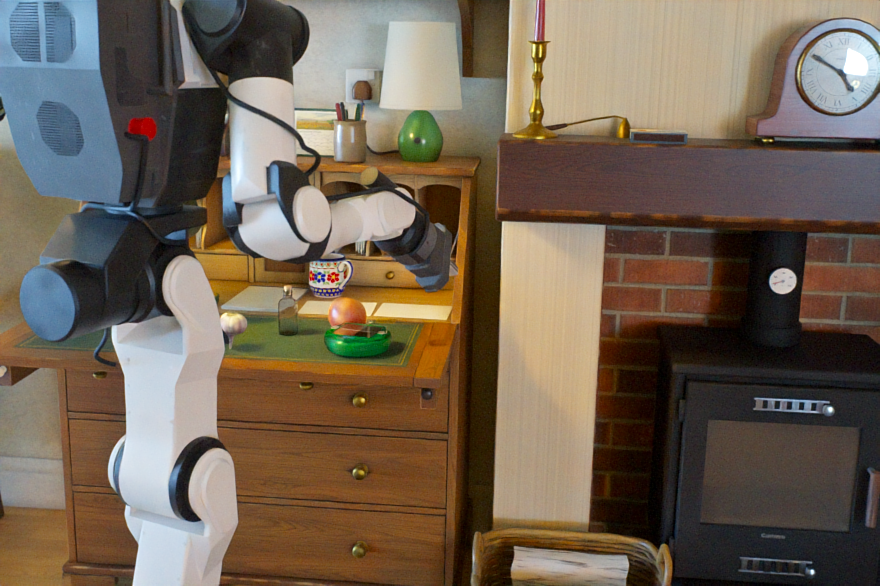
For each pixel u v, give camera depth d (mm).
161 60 1428
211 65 1382
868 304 2574
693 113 2145
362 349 1925
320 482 2305
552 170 2023
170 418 1631
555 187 2029
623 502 2756
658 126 2159
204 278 1600
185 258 1562
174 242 1544
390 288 2493
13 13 1380
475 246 2657
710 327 2554
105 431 2334
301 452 2294
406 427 2255
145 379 1643
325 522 2325
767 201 1992
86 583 2410
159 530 1723
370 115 2638
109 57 1346
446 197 2629
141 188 1425
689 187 2002
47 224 2795
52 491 2951
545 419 2325
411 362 1914
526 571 2193
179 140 1470
